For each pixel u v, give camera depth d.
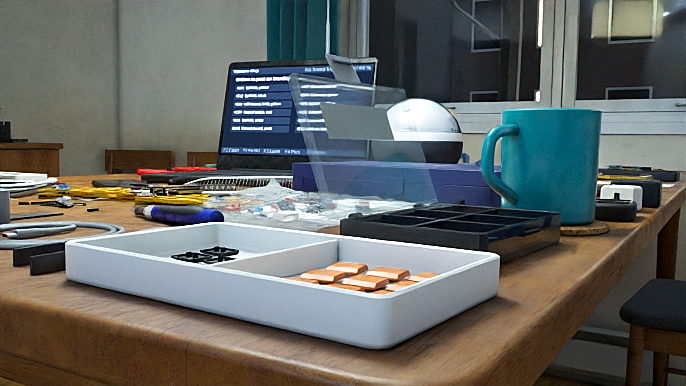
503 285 0.332
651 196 0.755
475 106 2.590
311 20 2.586
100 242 0.343
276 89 1.251
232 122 1.280
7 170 2.434
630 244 0.511
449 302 0.261
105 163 3.311
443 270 0.324
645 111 2.275
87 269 0.315
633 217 0.614
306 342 0.233
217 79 3.054
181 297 0.277
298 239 0.376
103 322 0.260
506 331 0.250
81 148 3.230
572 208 0.525
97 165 3.317
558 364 2.248
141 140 3.340
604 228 0.530
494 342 0.236
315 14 2.598
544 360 0.276
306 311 0.238
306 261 0.337
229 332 0.244
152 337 0.245
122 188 0.824
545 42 2.436
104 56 3.320
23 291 0.304
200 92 3.114
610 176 1.305
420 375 0.202
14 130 2.923
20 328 0.287
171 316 0.265
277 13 2.721
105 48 3.323
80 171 3.232
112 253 0.303
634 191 0.695
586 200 0.529
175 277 0.278
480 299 0.288
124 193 0.741
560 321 0.300
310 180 0.866
